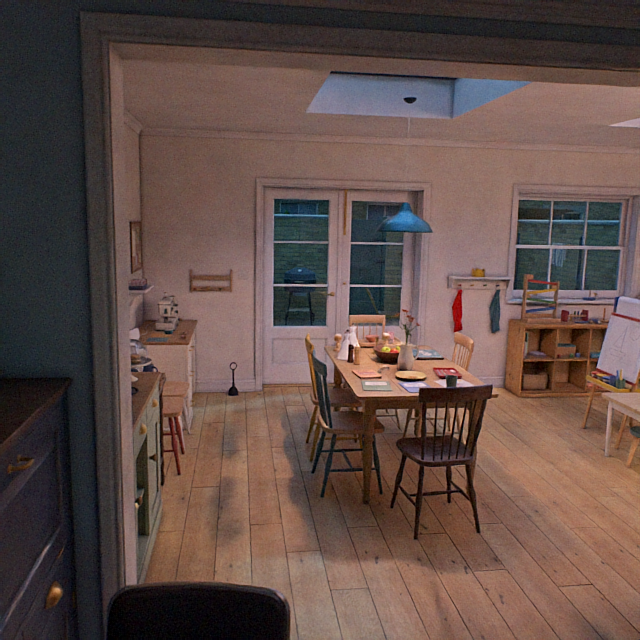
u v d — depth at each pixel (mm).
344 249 6643
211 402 6088
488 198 6520
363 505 3964
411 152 6337
